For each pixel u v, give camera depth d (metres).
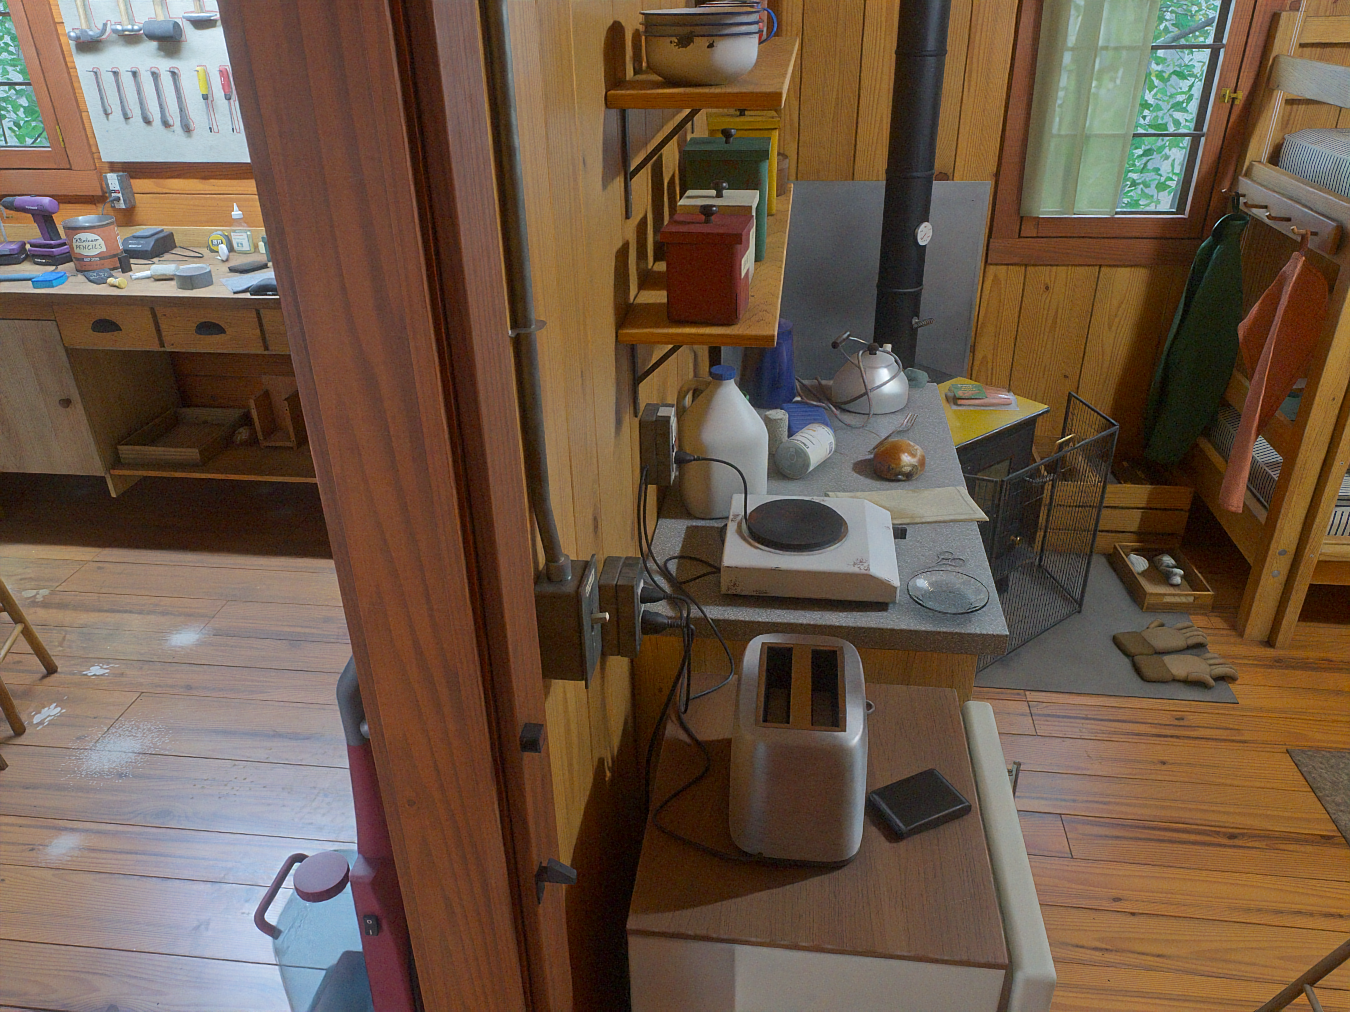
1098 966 2.009
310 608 3.196
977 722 1.445
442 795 0.894
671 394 1.932
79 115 3.522
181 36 3.322
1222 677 2.799
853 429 2.133
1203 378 3.236
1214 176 3.176
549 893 0.998
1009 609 3.110
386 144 0.622
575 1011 1.250
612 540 1.367
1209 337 3.174
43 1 3.357
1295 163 2.938
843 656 1.263
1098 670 2.835
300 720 2.714
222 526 3.686
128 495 3.922
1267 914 2.112
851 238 3.367
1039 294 3.414
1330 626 3.013
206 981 2.016
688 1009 1.179
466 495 0.749
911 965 1.098
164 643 3.043
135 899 2.199
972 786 1.311
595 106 1.143
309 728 2.685
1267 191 2.880
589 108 1.113
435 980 1.016
